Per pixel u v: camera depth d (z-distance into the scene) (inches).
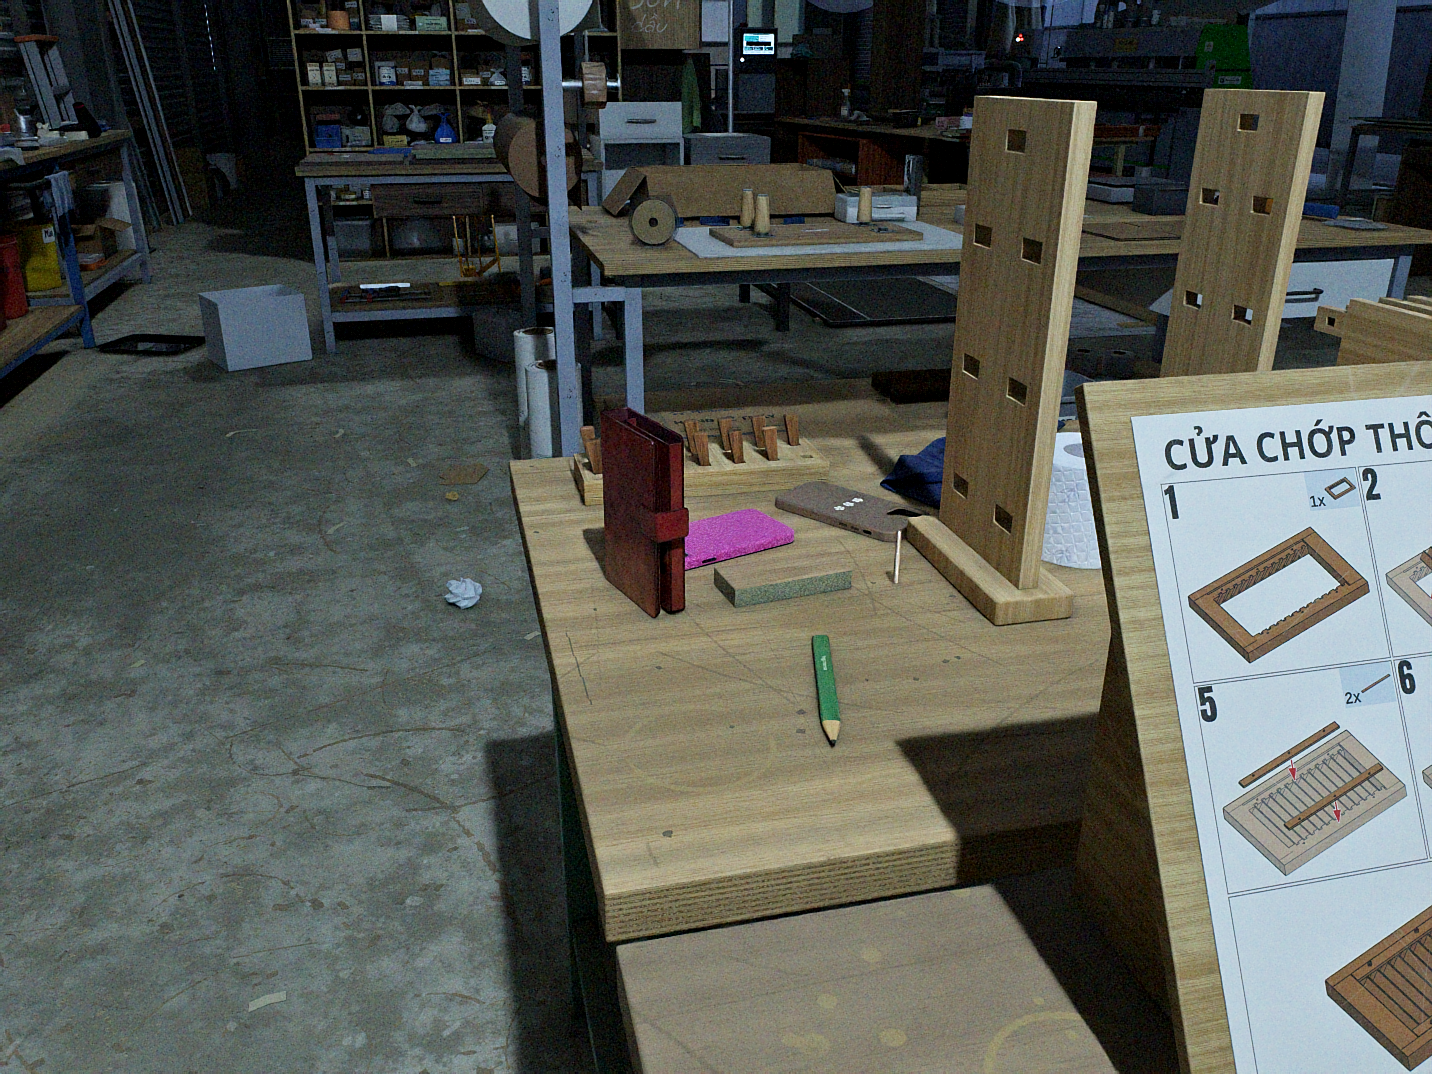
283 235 336.39
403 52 292.42
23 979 63.53
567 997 62.36
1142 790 18.79
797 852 26.03
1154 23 469.84
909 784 28.49
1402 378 20.81
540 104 294.00
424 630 102.63
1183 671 19.06
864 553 41.91
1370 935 19.08
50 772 82.04
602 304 236.03
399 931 67.08
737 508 46.12
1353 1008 18.83
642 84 316.10
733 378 184.70
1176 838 18.64
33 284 211.38
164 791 79.92
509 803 78.68
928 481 48.35
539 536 43.37
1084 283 132.60
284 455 148.24
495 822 76.71
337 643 100.31
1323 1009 18.72
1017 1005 21.81
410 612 105.98
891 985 22.28
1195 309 49.47
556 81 91.35
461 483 138.08
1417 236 114.69
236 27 531.18
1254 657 19.37
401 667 96.35
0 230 191.43
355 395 174.97
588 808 27.56
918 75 457.02
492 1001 62.09
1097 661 34.36
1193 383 19.90
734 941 23.39
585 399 142.01
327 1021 60.78
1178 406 19.78
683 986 22.25
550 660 35.33
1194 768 18.86
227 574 113.79
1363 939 19.05
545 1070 57.84
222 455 148.20
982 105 36.27
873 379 146.75
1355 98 454.18
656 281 100.47
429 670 95.88
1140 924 22.14
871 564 40.99
